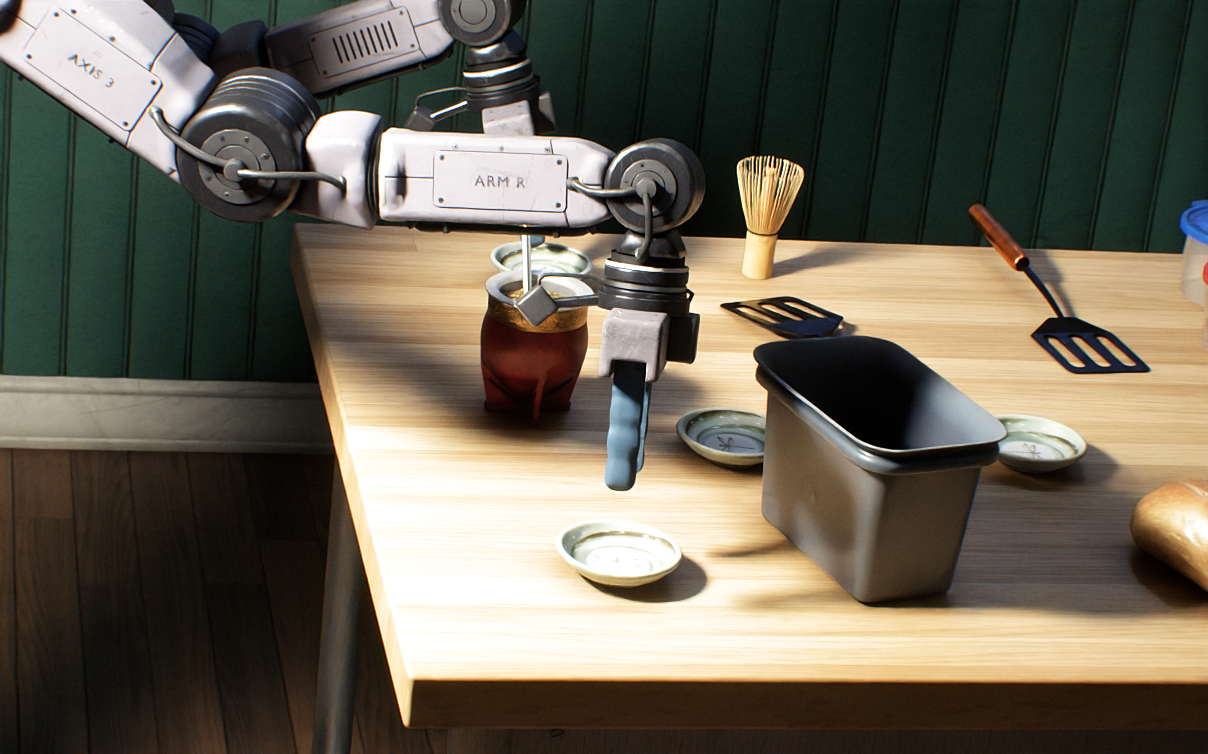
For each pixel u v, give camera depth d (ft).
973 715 7.505
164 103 7.625
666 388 8.903
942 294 9.845
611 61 14.489
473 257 9.704
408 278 9.480
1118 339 9.617
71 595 13.397
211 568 13.771
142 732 12.394
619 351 7.356
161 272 14.503
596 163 7.558
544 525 7.985
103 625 13.180
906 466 7.538
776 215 9.802
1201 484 8.032
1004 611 7.810
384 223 14.607
